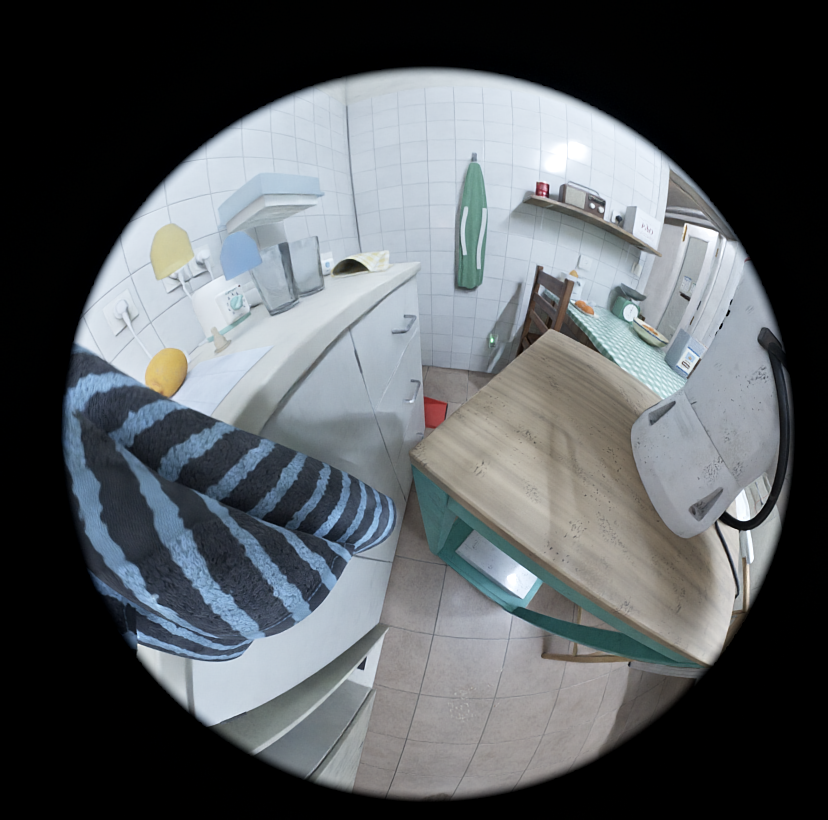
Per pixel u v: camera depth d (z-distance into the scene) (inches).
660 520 3.51
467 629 23.54
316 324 7.50
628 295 26.05
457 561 26.37
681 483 2.92
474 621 24.35
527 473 5.04
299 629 6.63
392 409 20.79
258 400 5.06
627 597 2.53
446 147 13.72
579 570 3.35
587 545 3.68
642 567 2.88
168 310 6.54
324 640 8.68
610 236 19.75
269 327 8.63
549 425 6.01
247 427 4.75
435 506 7.30
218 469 2.26
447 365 63.02
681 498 2.86
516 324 47.19
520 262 33.83
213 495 2.10
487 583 24.01
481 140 10.97
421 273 41.08
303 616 2.00
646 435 4.59
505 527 4.24
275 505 3.33
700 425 2.40
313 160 10.03
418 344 27.83
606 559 3.34
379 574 21.82
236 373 5.70
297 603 2.00
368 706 10.55
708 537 2.26
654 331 23.62
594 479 4.75
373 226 31.48
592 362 8.62
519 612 19.49
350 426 12.60
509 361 56.97
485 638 22.19
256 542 1.98
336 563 3.30
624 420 6.09
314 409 8.76
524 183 17.88
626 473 4.72
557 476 4.92
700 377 2.36
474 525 5.76
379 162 17.25
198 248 6.12
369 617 18.31
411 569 30.50
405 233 32.84
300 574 2.37
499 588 23.36
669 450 3.49
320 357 8.47
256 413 5.05
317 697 4.61
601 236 20.94
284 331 7.64
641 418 5.25
